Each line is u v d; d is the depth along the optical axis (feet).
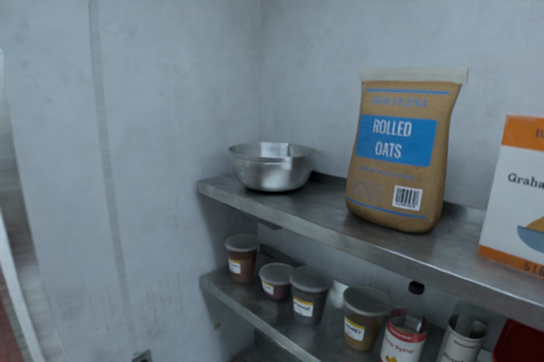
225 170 3.699
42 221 2.443
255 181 2.809
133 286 3.183
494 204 1.666
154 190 3.116
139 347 3.392
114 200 2.843
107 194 2.784
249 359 4.491
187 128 3.218
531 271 1.558
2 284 5.932
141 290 3.261
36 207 2.388
